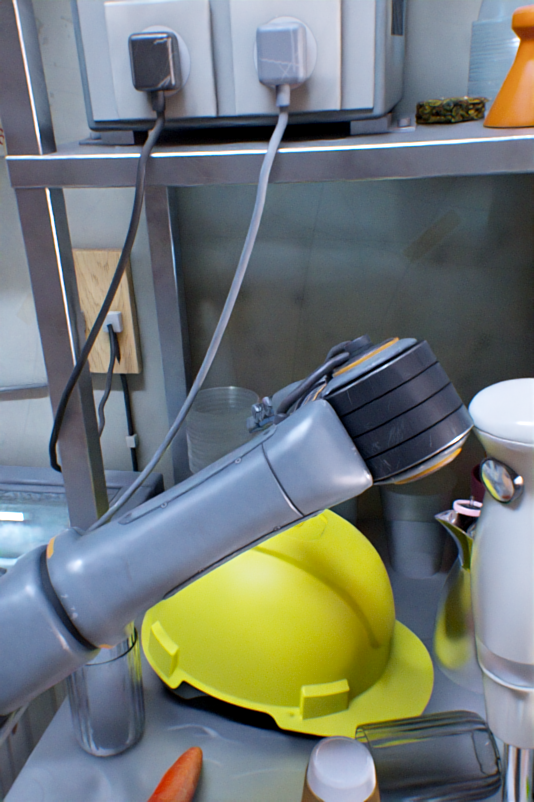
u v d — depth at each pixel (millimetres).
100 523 784
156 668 799
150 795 714
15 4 638
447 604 812
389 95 700
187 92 679
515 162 601
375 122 695
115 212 1031
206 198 1000
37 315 732
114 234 1042
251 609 733
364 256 985
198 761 717
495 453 467
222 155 642
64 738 780
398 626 870
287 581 738
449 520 816
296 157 631
